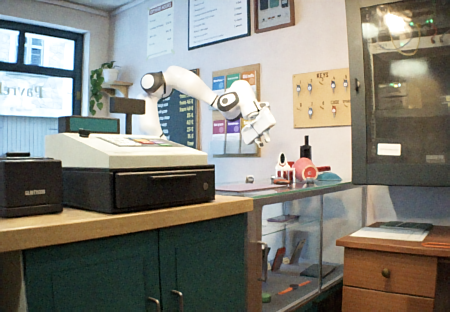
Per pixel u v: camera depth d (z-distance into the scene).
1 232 0.635
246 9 2.451
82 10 3.195
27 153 0.869
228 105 1.833
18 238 0.660
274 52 2.346
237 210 1.137
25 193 0.790
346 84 2.027
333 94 2.097
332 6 2.097
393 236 1.551
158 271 0.945
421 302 1.359
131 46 3.219
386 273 1.421
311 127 2.203
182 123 2.815
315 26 2.168
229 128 2.536
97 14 3.325
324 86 2.129
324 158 2.156
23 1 2.795
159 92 1.977
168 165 1.001
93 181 0.887
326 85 2.122
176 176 0.963
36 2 2.882
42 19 2.933
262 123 1.780
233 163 2.555
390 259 1.442
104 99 3.419
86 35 3.315
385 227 1.754
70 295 0.759
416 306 1.371
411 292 1.385
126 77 3.260
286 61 2.295
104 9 3.359
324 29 2.134
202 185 1.049
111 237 0.845
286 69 2.297
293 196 1.428
